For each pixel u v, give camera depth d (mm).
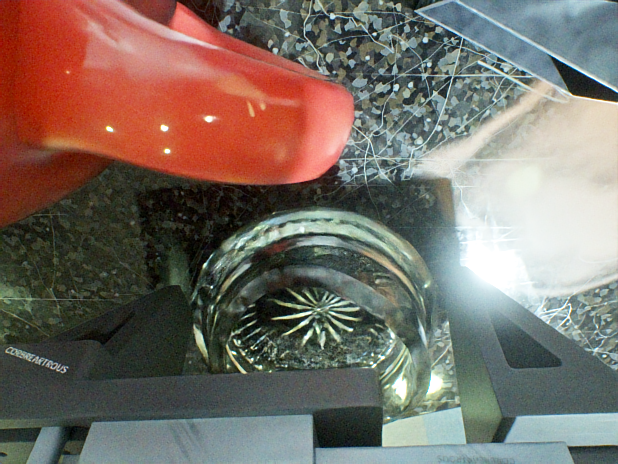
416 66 118
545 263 143
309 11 113
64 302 149
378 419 74
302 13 113
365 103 122
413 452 72
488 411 100
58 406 77
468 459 70
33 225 138
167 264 143
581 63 89
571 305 150
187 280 146
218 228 138
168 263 143
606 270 144
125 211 136
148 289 147
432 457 71
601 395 92
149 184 132
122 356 96
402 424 1405
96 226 138
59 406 77
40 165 54
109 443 74
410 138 126
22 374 83
